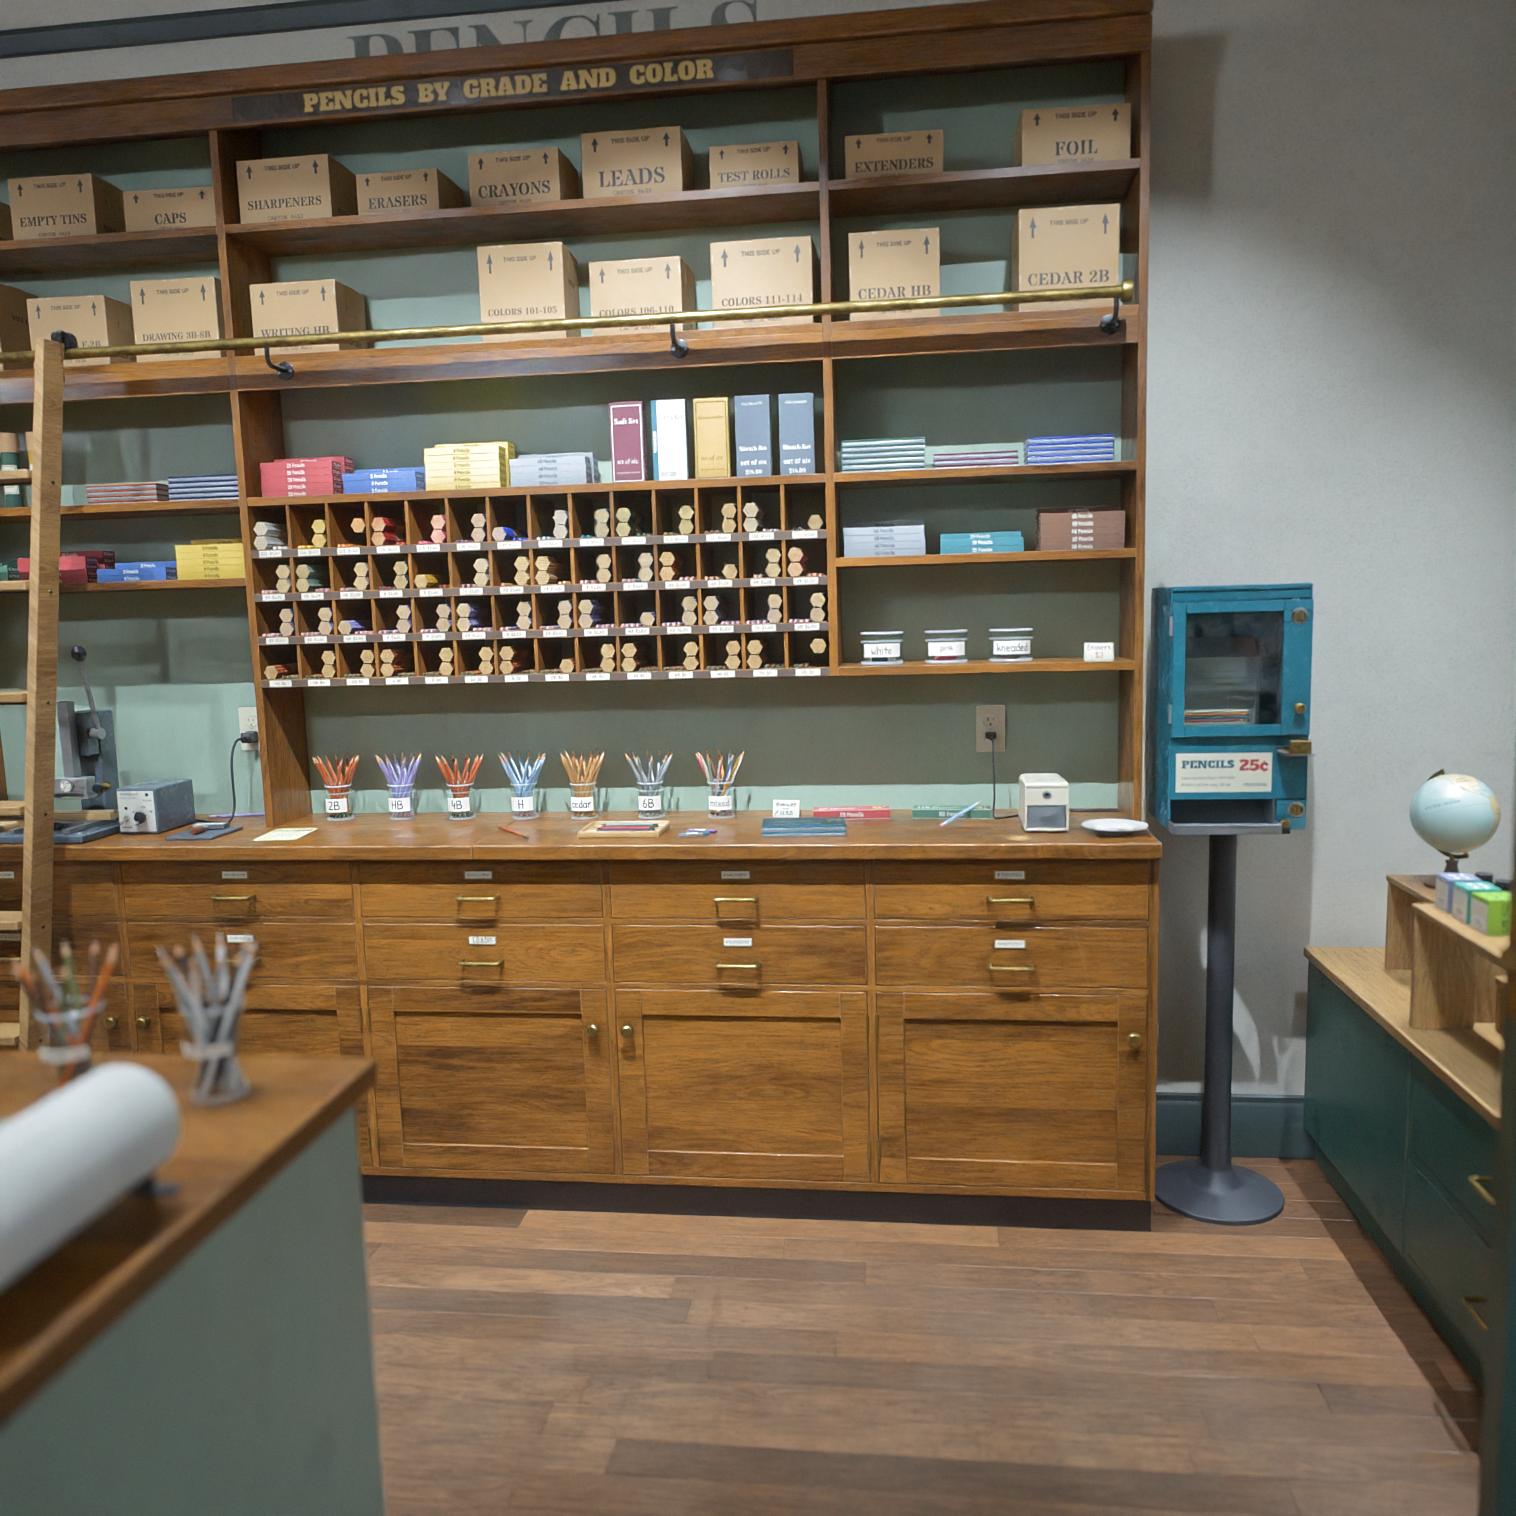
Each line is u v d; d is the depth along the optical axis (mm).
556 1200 2840
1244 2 2688
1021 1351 2264
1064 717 2910
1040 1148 2654
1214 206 2751
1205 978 2982
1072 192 2689
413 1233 2758
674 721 3030
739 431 2775
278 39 2963
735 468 2930
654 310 2733
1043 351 2807
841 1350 2283
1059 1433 2041
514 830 2852
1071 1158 2649
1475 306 2711
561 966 2730
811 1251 2633
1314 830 2903
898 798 2986
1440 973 2343
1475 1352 2081
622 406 2805
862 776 2990
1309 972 2917
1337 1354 2229
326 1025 2829
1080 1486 1918
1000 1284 2486
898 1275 2530
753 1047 2706
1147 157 2539
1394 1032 2378
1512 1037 1358
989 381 2830
